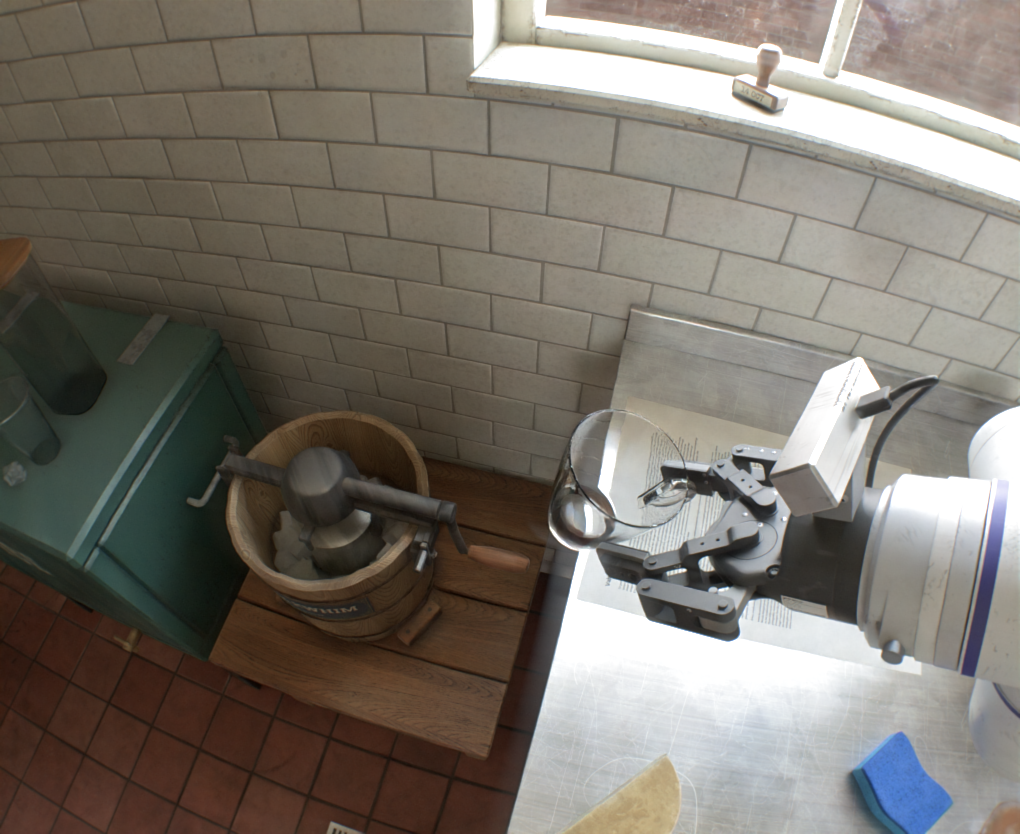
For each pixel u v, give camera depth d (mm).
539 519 1197
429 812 1234
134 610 865
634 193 703
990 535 217
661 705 571
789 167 615
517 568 876
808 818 492
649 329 849
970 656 219
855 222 640
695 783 521
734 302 790
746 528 325
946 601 223
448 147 714
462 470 1263
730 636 300
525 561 879
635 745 547
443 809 1241
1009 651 203
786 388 830
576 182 712
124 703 1333
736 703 570
